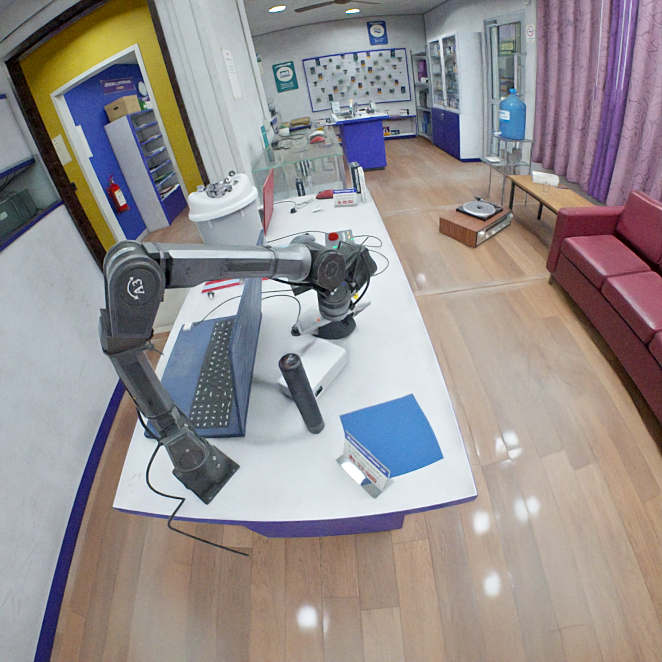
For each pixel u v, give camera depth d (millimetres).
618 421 1086
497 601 739
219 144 1283
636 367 1082
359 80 4917
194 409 623
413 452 502
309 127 5112
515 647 596
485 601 752
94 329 1610
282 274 422
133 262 264
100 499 1239
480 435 1256
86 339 1528
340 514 444
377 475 450
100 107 2773
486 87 3148
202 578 955
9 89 858
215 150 1312
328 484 487
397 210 3006
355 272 516
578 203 1807
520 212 2688
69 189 1362
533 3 1670
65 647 648
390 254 959
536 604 685
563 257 1620
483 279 2027
